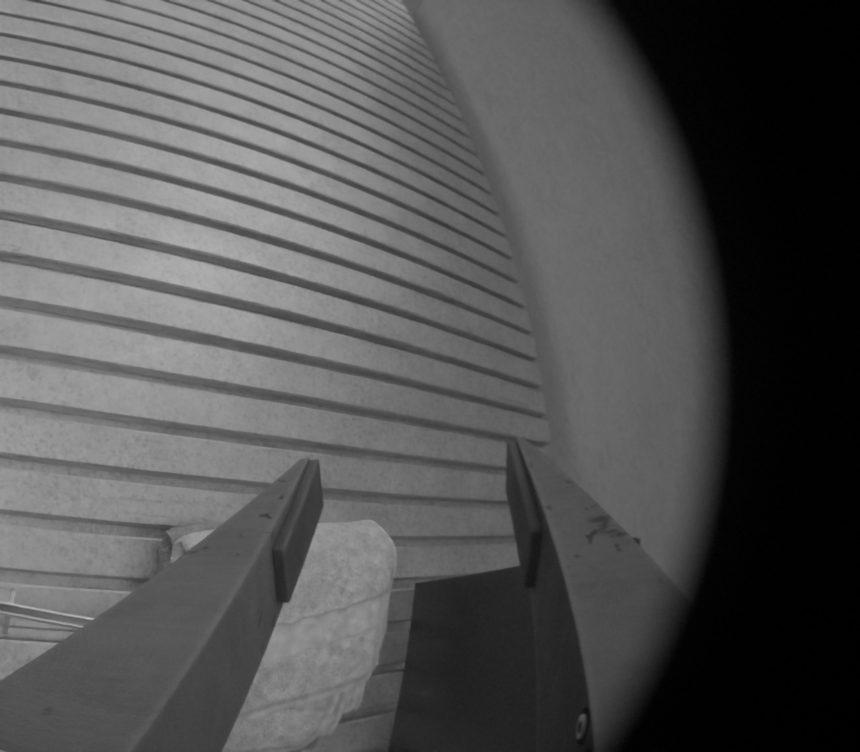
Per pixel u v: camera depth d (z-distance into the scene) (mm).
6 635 381
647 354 491
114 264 476
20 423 417
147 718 52
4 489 400
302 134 595
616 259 548
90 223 483
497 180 795
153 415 442
